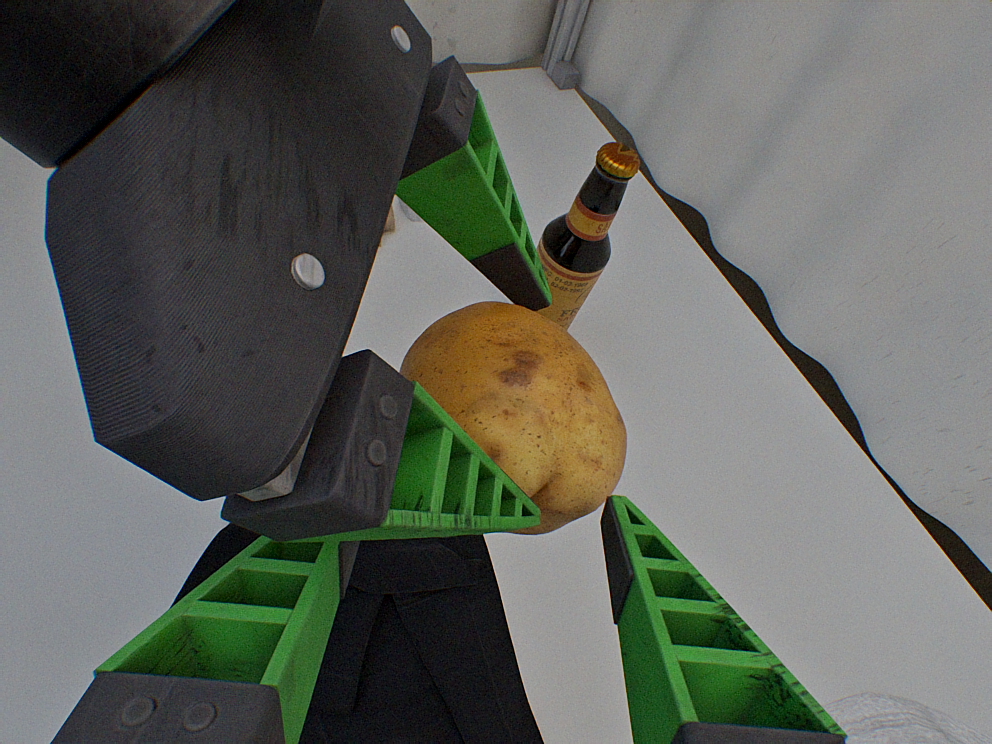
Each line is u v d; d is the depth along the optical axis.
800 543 0.537
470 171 0.162
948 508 0.570
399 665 0.409
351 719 0.379
